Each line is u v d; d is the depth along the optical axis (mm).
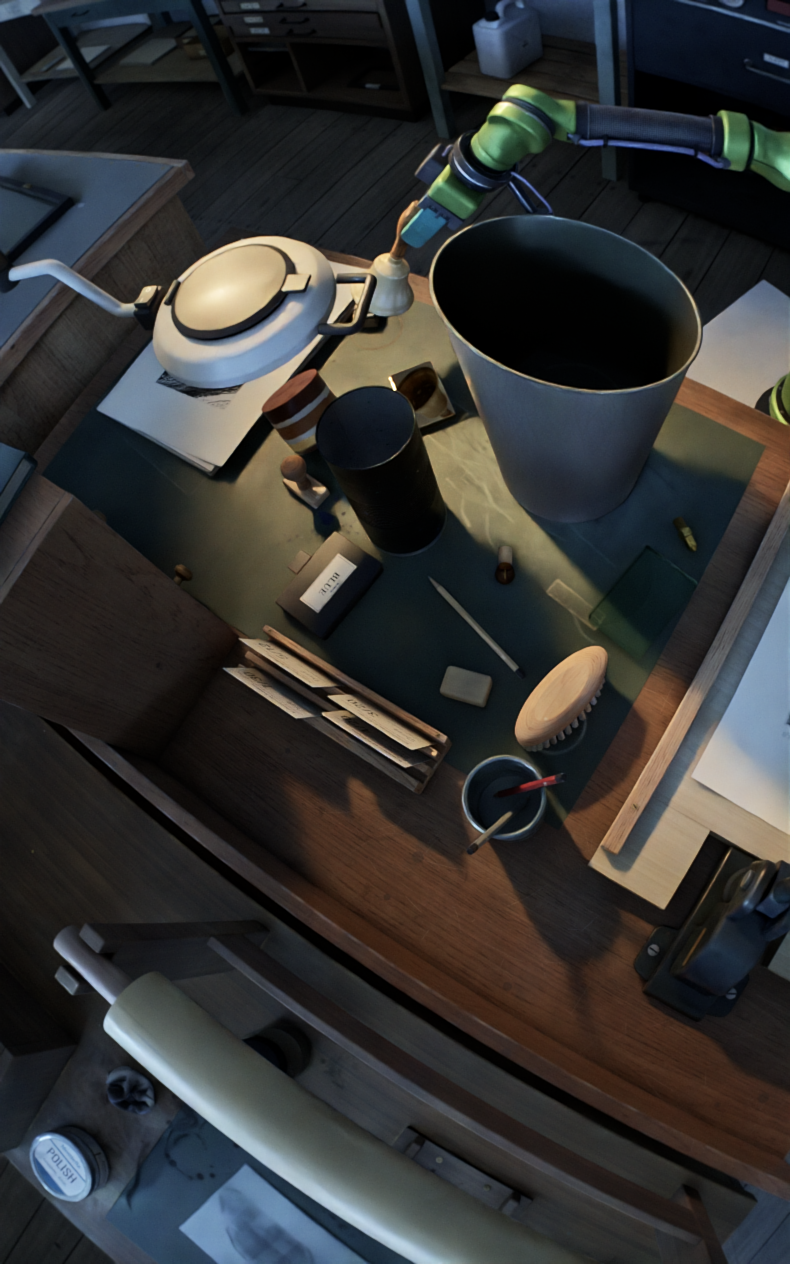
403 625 871
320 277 684
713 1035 669
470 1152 664
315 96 2335
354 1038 600
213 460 974
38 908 833
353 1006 737
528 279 737
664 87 1725
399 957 693
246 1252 649
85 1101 743
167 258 1171
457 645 852
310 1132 400
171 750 877
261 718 868
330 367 1013
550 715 747
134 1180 698
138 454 1032
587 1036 695
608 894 739
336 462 801
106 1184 703
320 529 931
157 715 830
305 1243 646
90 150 2733
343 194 2217
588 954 723
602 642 823
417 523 836
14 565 561
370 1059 580
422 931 761
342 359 1014
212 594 932
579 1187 511
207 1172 692
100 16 2170
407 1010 728
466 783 703
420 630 866
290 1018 744
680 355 650
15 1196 1386
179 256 1192
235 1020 752
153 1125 723
